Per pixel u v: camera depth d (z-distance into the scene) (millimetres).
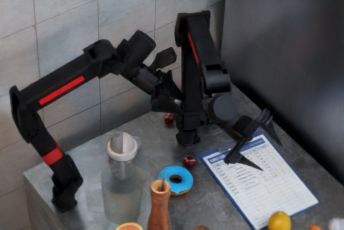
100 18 2477
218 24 2826
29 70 2429
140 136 2612
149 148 2580
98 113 2730
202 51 2217
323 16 2309
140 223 2382
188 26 2290
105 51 2092
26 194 2554
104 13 2475
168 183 2223
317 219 2410
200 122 2550
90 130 2757
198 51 2218
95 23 2477
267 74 2650
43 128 2151
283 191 2472
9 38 2309
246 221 2399
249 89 2771
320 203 2447
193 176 2509
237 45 2726
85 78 2106
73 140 2736
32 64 2422
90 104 2681
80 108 2663
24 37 2341
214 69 2171
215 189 2477
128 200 2437
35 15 2317
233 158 2152
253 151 2578
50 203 2418
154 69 2168
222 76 2153
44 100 2094
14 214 2778
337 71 2354
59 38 2426
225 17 2719
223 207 2431
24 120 2083
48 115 2593
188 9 2688
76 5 2388
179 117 2504
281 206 2433
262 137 2620
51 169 2274
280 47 2536
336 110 2428
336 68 2352
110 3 2465
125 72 2154
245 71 2748
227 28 2735
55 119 2623
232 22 2697
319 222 2403
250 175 2511
